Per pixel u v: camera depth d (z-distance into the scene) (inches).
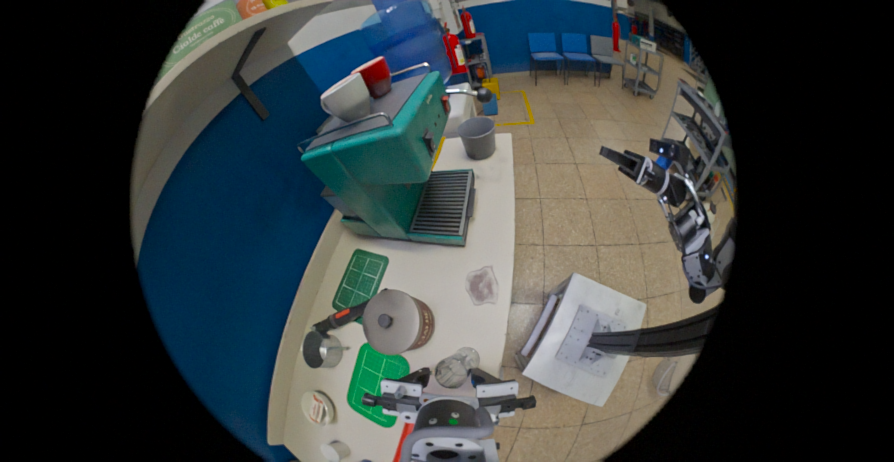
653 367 13.21
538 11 68.49
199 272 7.10
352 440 7.29
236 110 10.01
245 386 7.01
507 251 14.42
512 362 31.99
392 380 5.71
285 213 16.08
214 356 5.60
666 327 4.98
